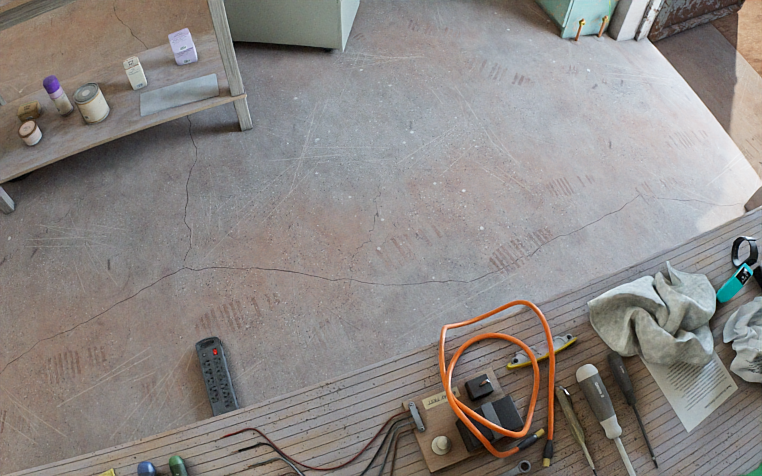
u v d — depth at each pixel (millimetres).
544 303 764
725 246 822
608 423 659
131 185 1931
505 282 1782
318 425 673
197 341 1650
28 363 1573
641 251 1857
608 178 2012
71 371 1573
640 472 645
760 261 810
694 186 2017
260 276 1767
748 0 2825
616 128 2144
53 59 2306
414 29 2393
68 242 1805
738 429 669
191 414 1537
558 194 1964
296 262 1796
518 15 2488
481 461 655
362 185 1952
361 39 2347
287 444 659
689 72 2372
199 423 666
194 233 1838
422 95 2181
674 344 681
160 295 1721
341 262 1800
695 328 719
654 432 672
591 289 777
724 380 707
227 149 2020
